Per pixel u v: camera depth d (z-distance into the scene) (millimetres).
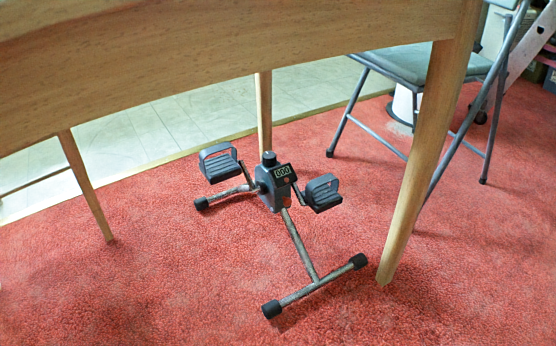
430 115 541
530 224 1006
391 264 791
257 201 1112
